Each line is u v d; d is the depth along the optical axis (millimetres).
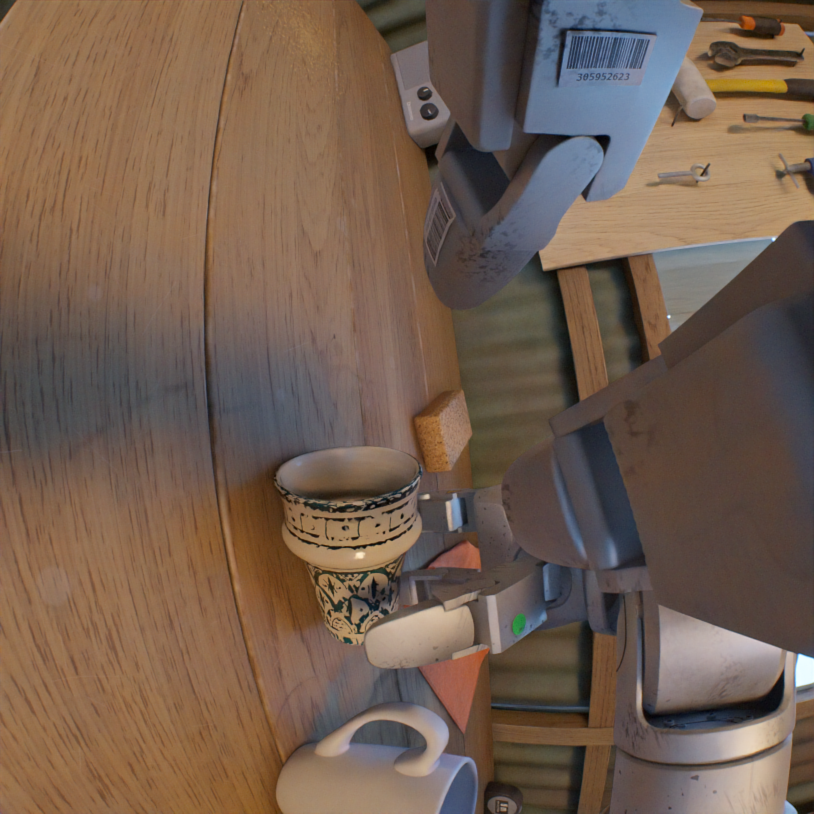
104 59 112
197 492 168
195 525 164
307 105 285
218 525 176
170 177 162
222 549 175
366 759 162
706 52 383
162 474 152
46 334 108
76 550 110
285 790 153
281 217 247
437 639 134
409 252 469
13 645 77
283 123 253
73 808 66
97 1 95
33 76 82
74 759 78
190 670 141
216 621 162
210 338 187
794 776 333
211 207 190
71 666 94
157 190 155
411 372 422
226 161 199
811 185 340
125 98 129
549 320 600
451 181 66
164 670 129
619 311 555
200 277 182
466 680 460
